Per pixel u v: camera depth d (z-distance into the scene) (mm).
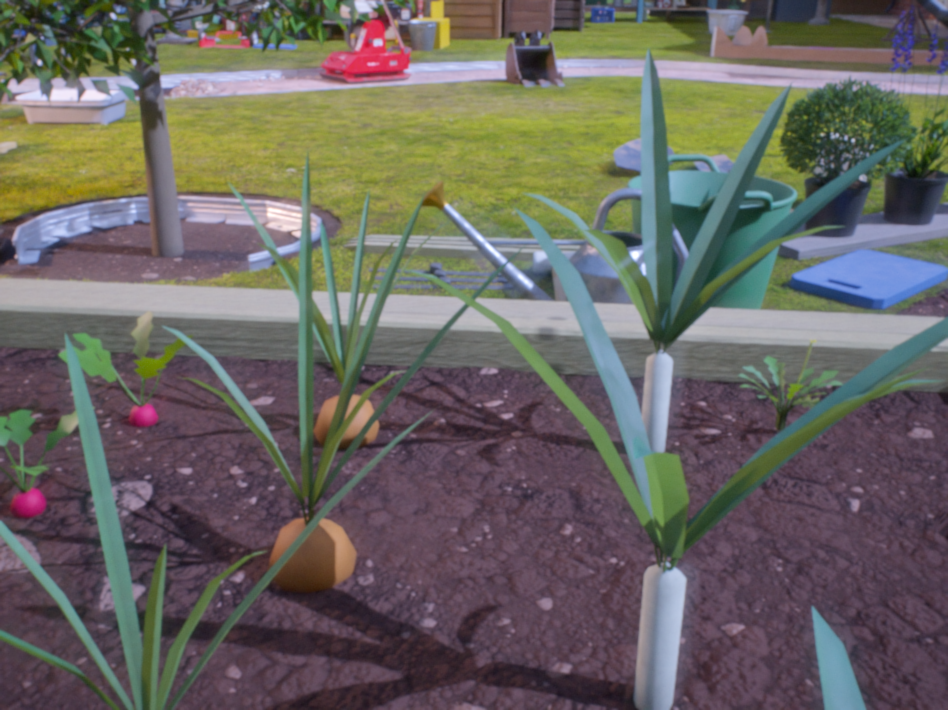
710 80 6899
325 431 879
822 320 1062
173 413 945
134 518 761
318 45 9516
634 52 9091
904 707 578
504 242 1942
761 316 1073
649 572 544
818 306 2290
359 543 732
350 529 751
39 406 957
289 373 1043
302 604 662
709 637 636
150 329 928
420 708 572
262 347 1071
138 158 3911
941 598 680
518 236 2877
